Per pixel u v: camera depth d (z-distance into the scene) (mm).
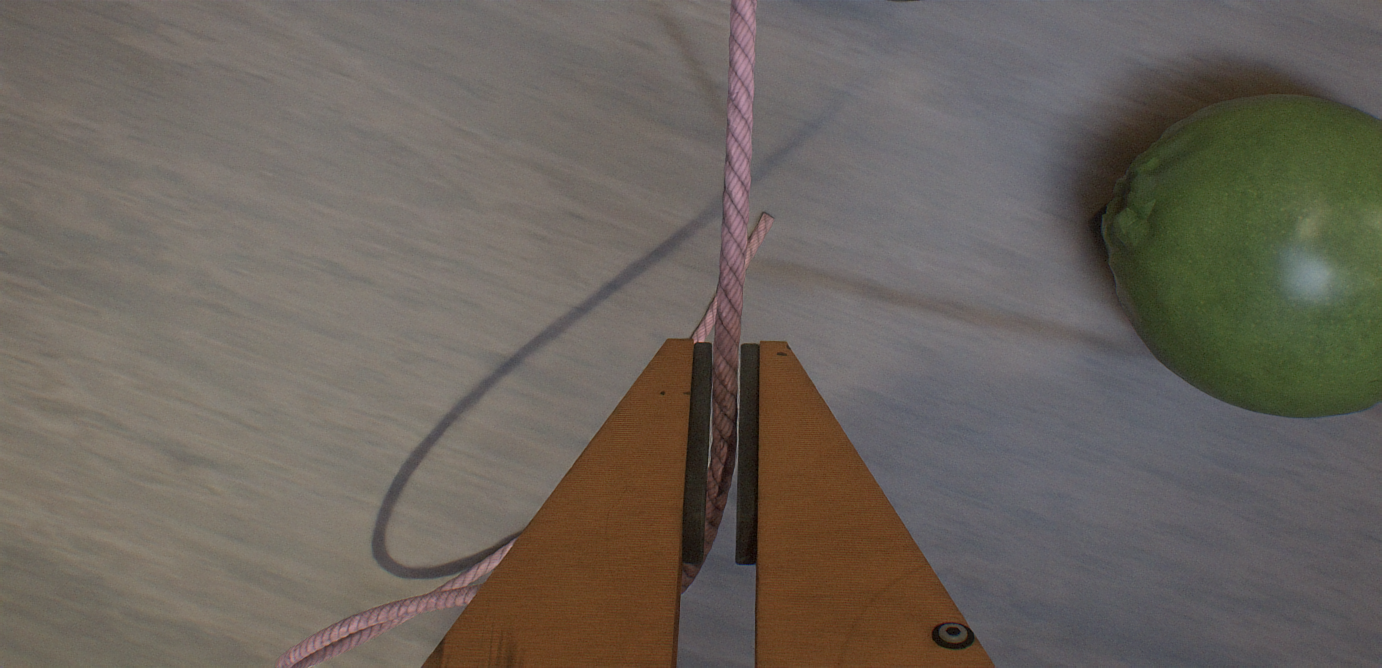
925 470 455
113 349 445
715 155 444
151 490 449
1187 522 458
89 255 442
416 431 449
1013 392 453
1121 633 461
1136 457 456
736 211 214
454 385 448
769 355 224
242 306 445
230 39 438
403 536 452
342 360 447
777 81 443
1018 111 446
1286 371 398
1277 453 457
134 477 448
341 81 440
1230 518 458
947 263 449
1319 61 447
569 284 447
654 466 203
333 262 444
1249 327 395
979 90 445
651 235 446
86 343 444
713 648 458
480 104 441
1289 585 461
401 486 451
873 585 185
